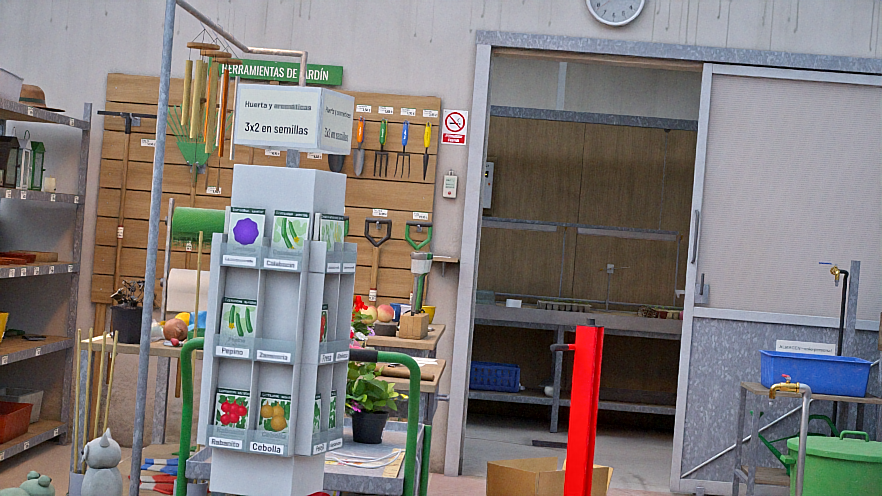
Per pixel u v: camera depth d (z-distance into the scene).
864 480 6.019
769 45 8.483
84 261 8.623
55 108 8.622
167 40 4.541
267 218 3.259
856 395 7.860
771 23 8.481
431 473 8.548
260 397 3.256
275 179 3.255
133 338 4.815
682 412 8.453
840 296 8.438
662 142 11.483
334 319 3.308
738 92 8.449
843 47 8.469
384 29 8.555
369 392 4.486
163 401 5.893
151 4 8.599
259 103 3.262
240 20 8.583
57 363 8.633
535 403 10.759
